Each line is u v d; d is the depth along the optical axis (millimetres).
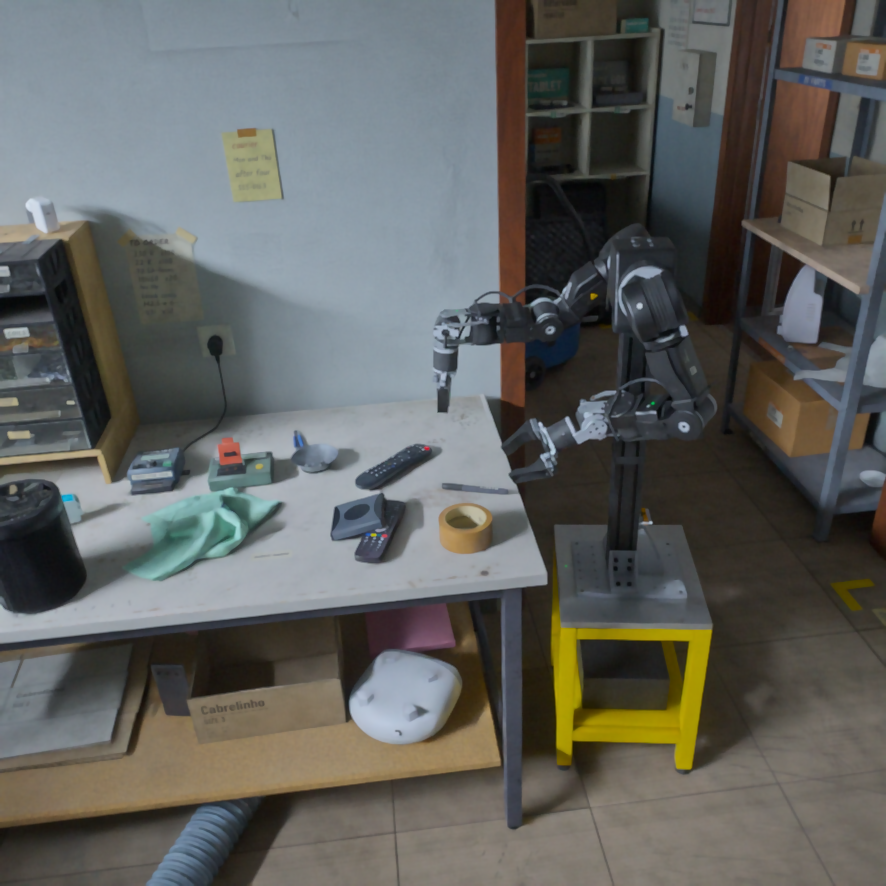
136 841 1876
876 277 2275
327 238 1899
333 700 1865
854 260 2506
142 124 1740
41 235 1712
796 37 3722
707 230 4314
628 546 1840
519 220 1915
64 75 1680
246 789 1761
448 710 1849
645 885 1727
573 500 3010
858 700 2132
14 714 1945
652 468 3177
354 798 1947
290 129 1777
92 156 1760
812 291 2806
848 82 2320
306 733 1886
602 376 3927
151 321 1948
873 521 2811
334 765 1805
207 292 1930
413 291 1983
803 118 3901
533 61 4990
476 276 1982
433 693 1855
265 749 1852
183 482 1800
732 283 4322
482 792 1945
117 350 1940
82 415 1719
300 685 1829
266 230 1876
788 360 2805
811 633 2354
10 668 2080
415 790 1958
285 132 1779
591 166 5207
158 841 1873
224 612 1428
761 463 3171
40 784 1798
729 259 4242
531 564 1489
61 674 2054
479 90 1780
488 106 1798
